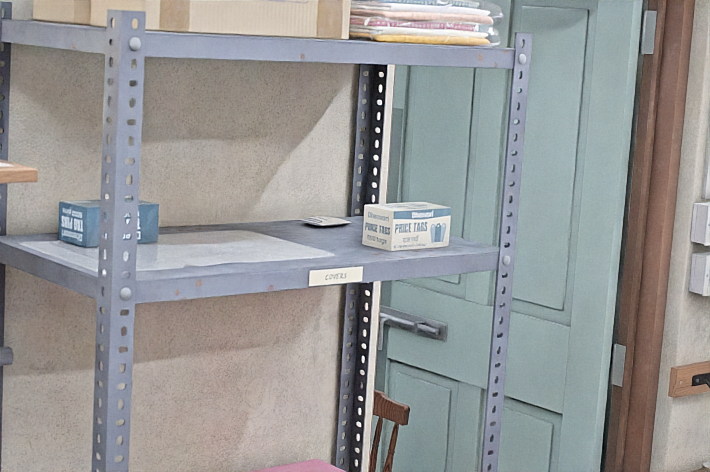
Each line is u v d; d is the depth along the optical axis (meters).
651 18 3.309
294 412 2.633
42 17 2.100
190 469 2.502
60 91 2.225
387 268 2.186
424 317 3.883
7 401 2.252
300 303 2.601
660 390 3.398
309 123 2.548
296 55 2.011
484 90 3.668
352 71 2.592
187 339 2.454
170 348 2.435
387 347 4.002
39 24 2.002
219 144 2.432
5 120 2.160
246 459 2.579
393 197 3.947
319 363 2.653
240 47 1.949
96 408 1.926
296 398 2.631
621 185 3.374
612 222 3.381
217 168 2.437
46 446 2.310
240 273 2.010
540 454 3.602
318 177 2.581
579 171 3.463
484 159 3.682
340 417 2.692
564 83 3.474
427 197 3.855
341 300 2.663
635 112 3.463
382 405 3.766
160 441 2.452
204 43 1.911
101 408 1.915
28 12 2.169
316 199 2.586
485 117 3.671
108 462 1.916
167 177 2.376
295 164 2.543
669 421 3.383
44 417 2.299
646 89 3.333
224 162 2.444
